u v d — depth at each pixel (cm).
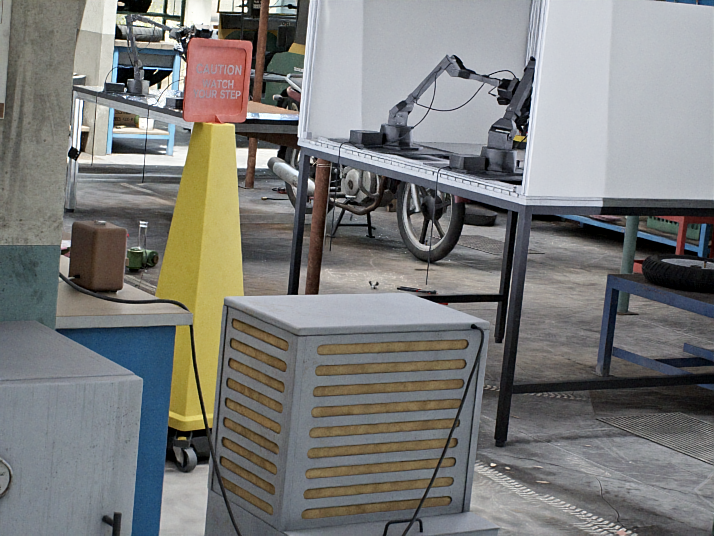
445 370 419.9
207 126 559.6
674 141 635.5
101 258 346.6
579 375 750.7
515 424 656.8
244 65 568.5
